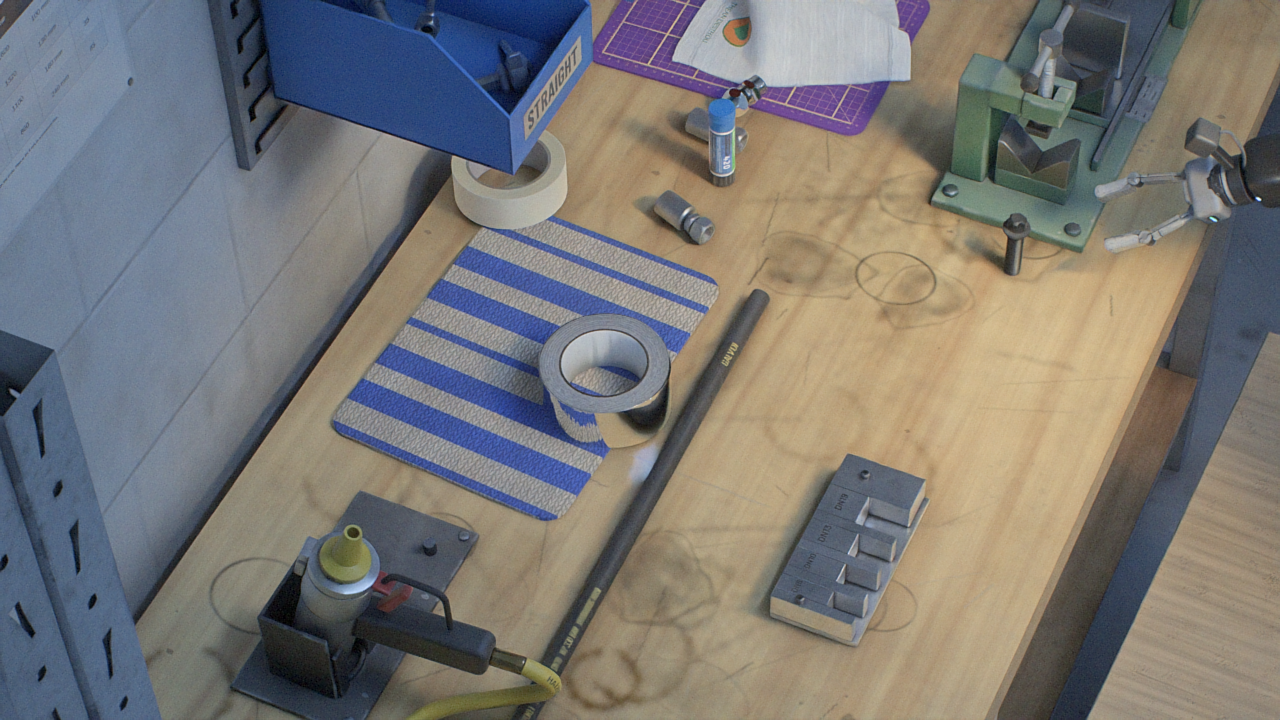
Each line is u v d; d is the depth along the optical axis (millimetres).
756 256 2553
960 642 2273
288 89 2236
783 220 2581
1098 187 2459
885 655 2267
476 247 2566
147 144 2121
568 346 2421
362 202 2537
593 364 2464
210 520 2379
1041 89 2483
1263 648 2495
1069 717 3297
